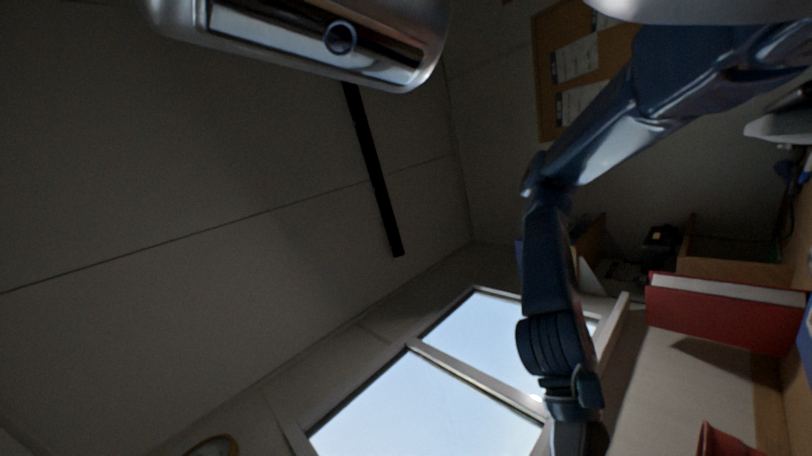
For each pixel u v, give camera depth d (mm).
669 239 1130
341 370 1219
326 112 1337
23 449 801
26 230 785
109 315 916
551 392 326
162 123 951
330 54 195
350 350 1335
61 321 848
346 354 1313
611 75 1245
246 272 1179
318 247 1387
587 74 1303
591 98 1330
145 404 1004
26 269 793
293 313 1339
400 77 240
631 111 324
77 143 830
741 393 758
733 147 1092
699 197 1221
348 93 1335
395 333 1376
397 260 1759
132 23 878
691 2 117
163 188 971
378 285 1677
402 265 1793
